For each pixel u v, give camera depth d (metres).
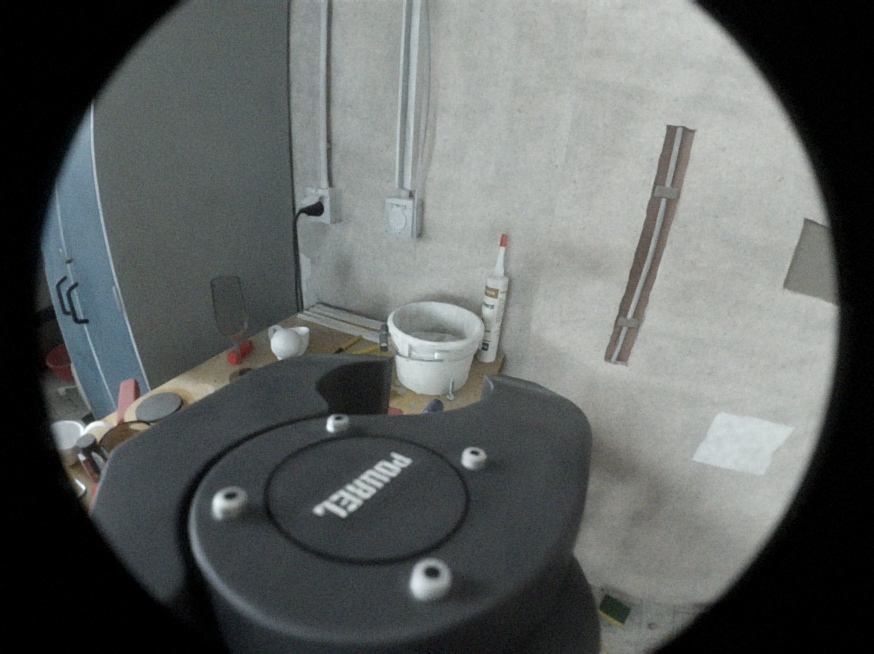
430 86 0.741
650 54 0.555
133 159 0.572
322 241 1.010
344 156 0.884
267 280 0.969
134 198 0.595
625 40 0.562
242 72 0.730
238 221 0.835
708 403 0.734
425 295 0.940
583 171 0.676
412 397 0.707
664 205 0.644
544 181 0.726
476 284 0.871
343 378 0.097
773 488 0.728
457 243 0.851
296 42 0.816
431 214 0.850
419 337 0.817
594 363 0.810
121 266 0.601
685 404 0.757
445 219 0.841
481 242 0.827
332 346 0.861
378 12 0.718
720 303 0.657
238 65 0.715
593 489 0.938
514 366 0.913
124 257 0.603
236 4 0.652
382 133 0.823
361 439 0.056
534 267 0.800
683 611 0.955
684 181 0.619
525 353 0.870
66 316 0.829
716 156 0.573
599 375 0.815
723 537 0.829
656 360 0.750
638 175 0.639
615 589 1.050
